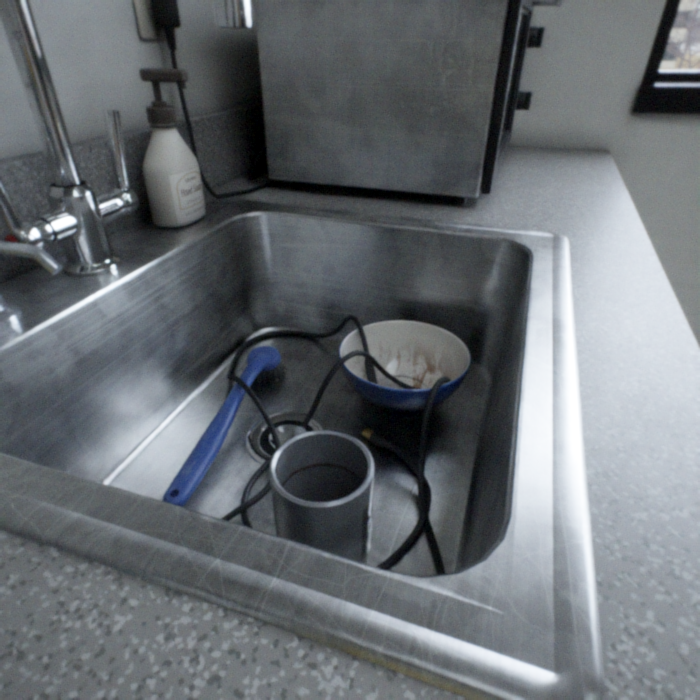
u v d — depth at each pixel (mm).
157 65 648
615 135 1003
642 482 272
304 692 186
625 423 313
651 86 938
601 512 255
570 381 344
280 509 360
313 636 201
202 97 743
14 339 392
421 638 199
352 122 680
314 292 706
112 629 206
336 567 226
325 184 803
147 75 546
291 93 688
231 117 787
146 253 544
